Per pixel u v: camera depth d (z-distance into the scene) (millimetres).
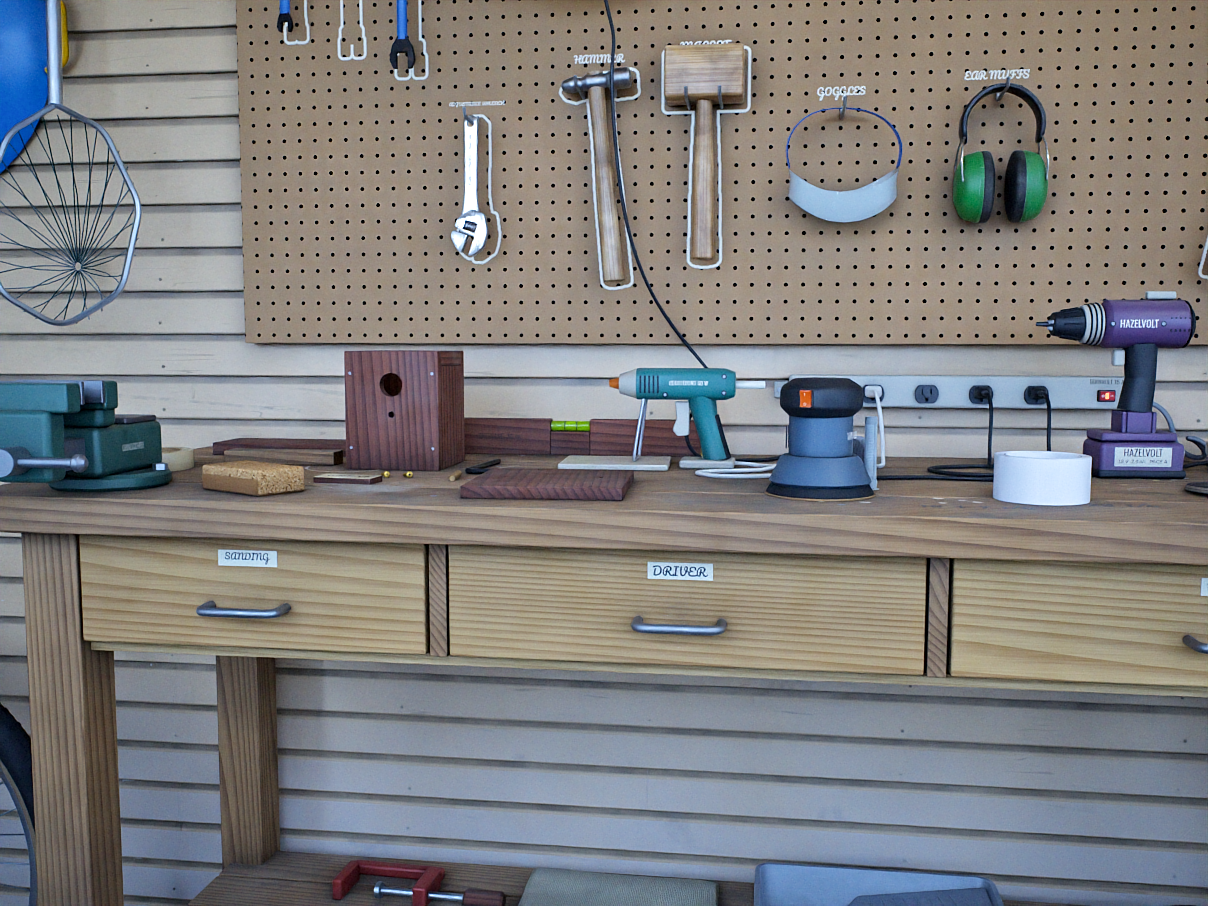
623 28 1702
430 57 1747
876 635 1191
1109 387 1645
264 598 1284
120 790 1974
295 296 1813
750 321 1716
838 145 1674
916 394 1678
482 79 1739
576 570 1230
